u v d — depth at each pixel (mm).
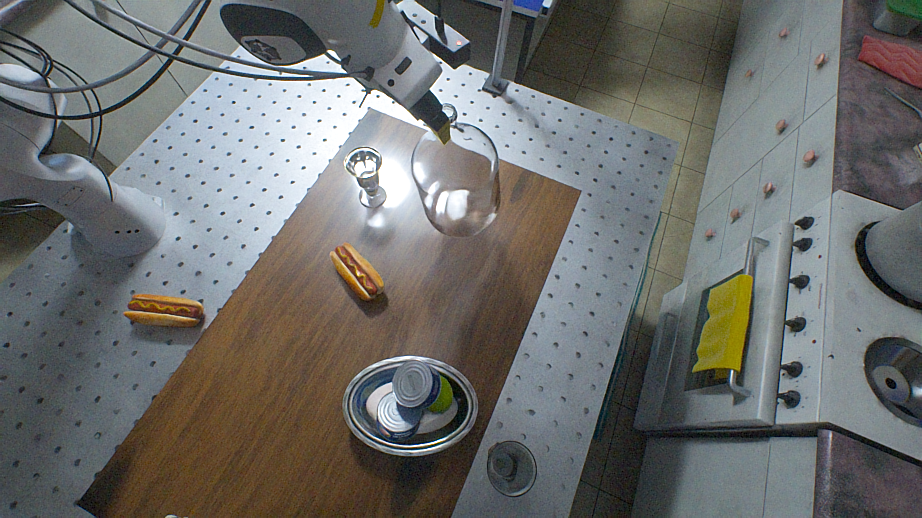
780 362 1020
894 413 806
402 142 1097
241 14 402
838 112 1170
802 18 1708
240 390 827
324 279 930
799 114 1423
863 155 1081
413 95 465
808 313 961
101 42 1527
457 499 757
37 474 764
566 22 2620
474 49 2172
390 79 464
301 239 970
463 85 1200
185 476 762
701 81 2431
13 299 894
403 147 1090
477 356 867
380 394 829
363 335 879
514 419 818
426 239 978
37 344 855
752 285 1182
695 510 1120
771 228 1205
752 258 1162
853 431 792
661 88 2399
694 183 2124
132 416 803
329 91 1167
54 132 711
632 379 1705
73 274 921
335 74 429
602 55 2502
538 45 2525
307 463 776
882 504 746
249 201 1011
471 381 845
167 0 1687
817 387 853
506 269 951
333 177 1045
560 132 1126
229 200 1011
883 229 913
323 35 419
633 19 2648
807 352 917
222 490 754
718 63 2498
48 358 844
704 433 1225
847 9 1347
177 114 1119
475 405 778
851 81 1195
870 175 1054
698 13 2688
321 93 1163
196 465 770
